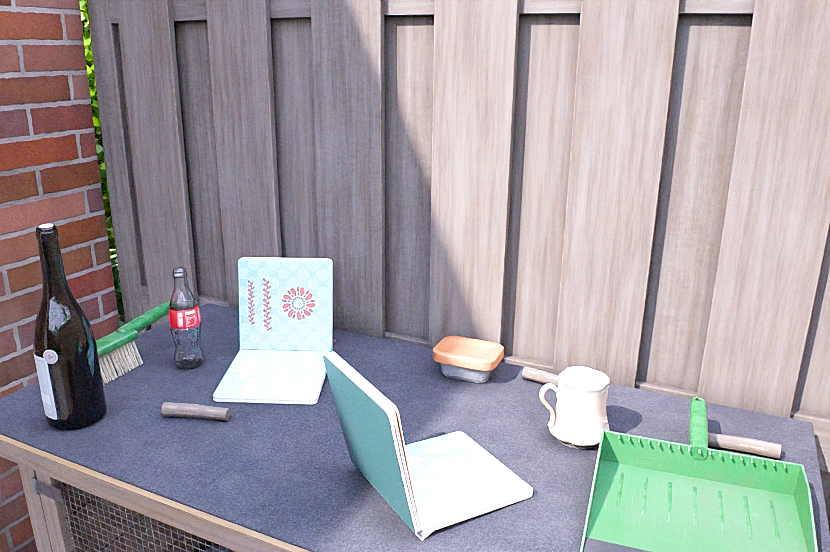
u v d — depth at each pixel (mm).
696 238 1055
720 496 830
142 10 1353
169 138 1416
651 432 983
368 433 765
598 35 1003
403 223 1271
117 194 1550
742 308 1024
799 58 901
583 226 1095
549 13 1040
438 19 1100
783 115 928
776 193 960
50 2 1356
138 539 1312
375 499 830
